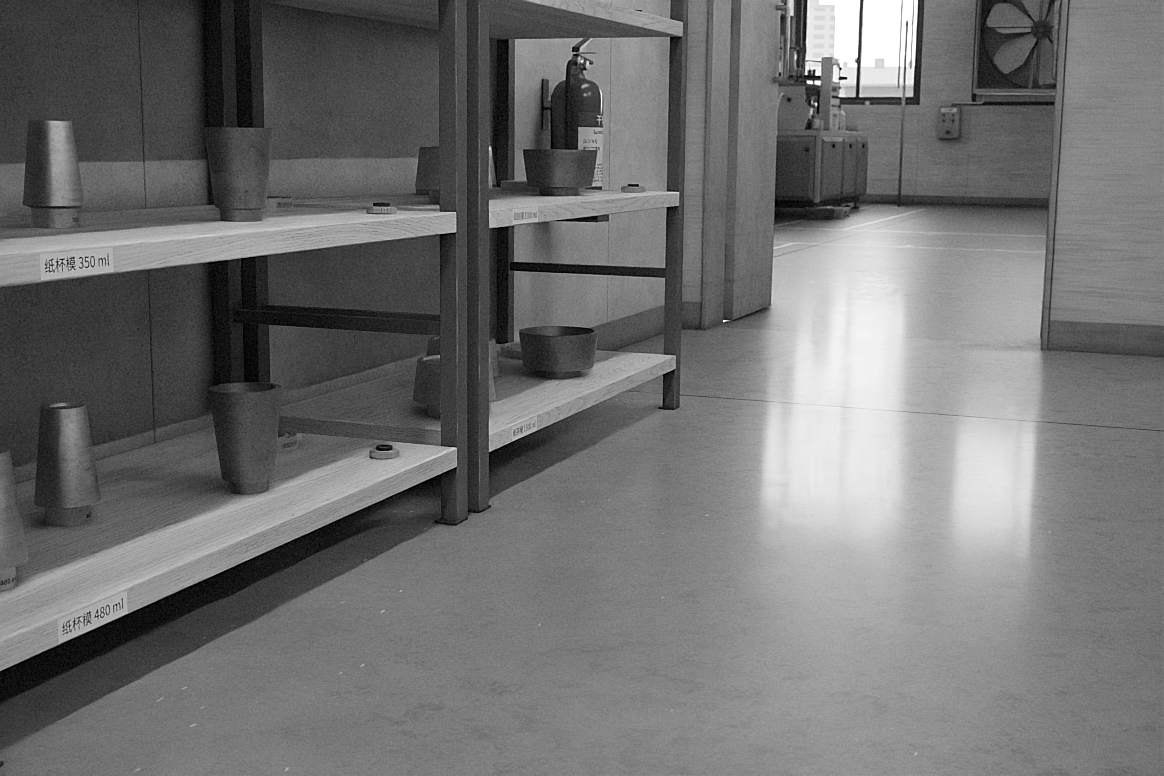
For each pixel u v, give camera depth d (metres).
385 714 1.763
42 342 2.349
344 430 2.841
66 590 1.765
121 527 2.051
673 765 1.629
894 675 1.912
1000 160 16.436
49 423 2.026
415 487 2.910
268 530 2.063
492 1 2.754
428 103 3.508
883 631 2.084
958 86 16.480
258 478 2.241
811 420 3.659
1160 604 2.221
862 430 3.540
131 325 2.549
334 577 2.309
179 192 2.648
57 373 2.386
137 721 1.733
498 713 1.770
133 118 2.516
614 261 4.773
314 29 3.023
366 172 3.259
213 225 2.085
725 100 5.406
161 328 2.627
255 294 2.820
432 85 3.520
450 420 2.608
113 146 2.474
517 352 3.654
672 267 3.730
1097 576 2.362
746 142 5.623
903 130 15.744
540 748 1.670
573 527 2.623
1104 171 4.821
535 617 2.127
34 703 1.785
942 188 16.706
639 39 4.848
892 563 2.422
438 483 2.946
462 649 1.990
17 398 2.306
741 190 5.604
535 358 3.353
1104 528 2.659
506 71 3.813
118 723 1.727
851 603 2.209
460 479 2.629
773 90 5.946
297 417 2.876
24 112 2.277
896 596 2.245
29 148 1.972
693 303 5.387
